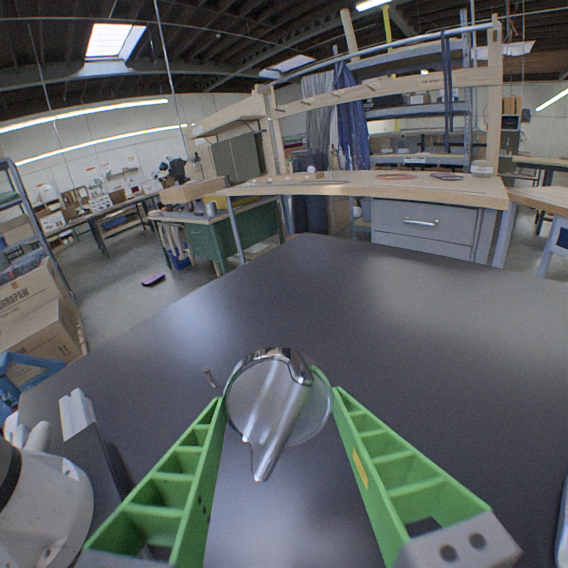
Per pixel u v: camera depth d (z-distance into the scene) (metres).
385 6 3.746
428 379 0.295
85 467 0.198
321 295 0.525
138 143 7.928
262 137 1.936
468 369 0.290
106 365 0.418
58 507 0.130
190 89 8.649
